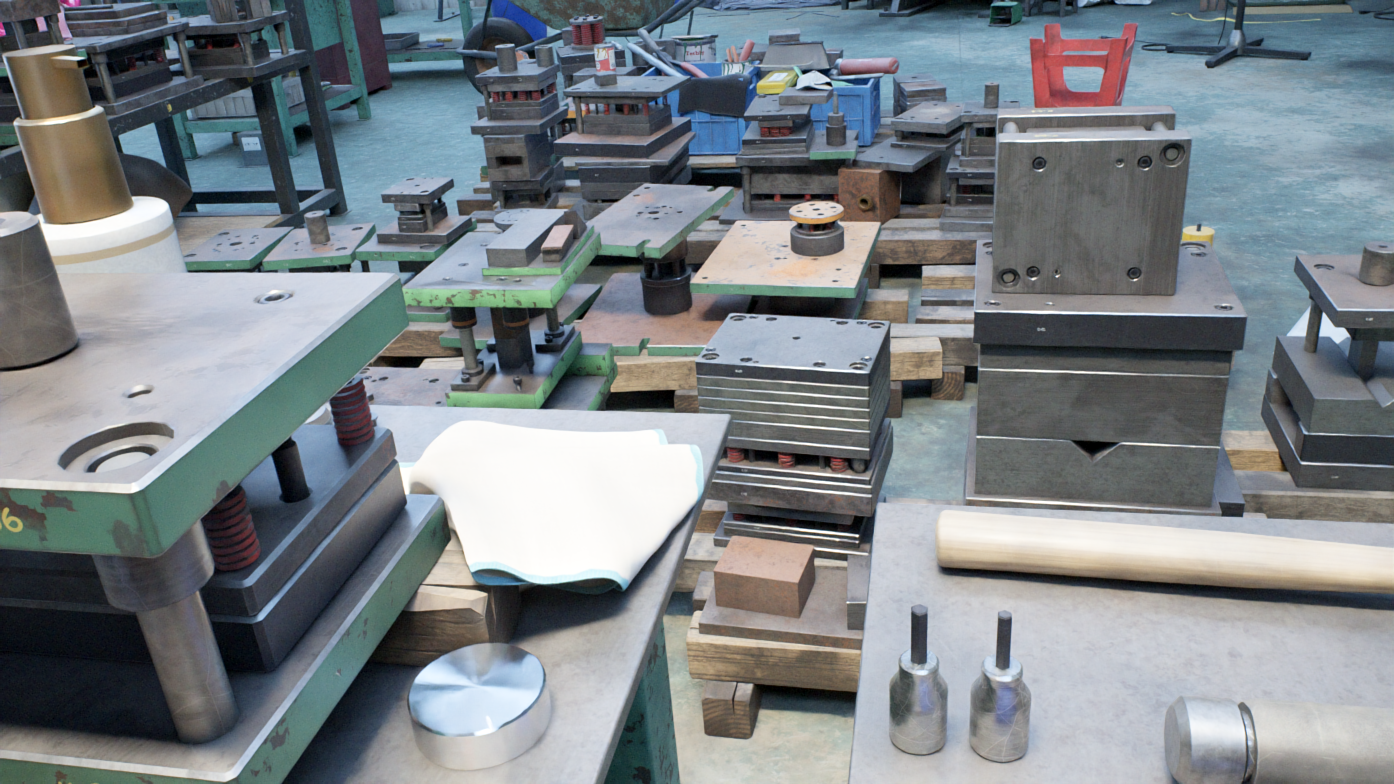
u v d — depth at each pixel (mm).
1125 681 454
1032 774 414
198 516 274
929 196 3247
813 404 1578
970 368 2569
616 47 4500
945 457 2214
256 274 384
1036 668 465
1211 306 1238
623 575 418
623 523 438
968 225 2995
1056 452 1340
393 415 589
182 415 285
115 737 306
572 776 348
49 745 305
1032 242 1284
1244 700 440
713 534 1774
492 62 5682
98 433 281
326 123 4007
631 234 2382
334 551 356
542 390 1723
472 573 385
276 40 5083
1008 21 6945
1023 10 7296
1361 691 439
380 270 3520
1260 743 379
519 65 3458
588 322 2554
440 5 9140
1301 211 3374
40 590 328
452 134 5242
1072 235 1270
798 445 1615
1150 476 1325
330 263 2680
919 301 2956
